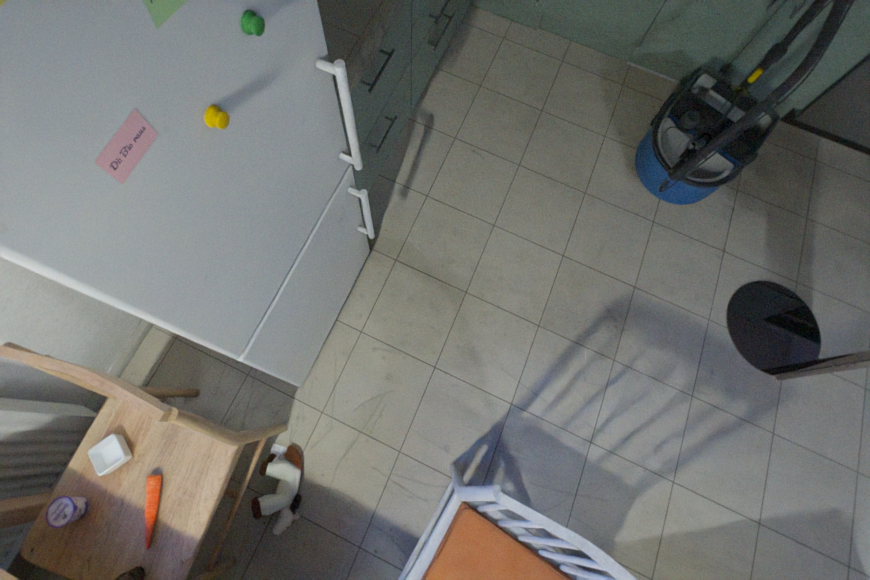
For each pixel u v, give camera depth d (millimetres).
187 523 1146
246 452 1624
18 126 408
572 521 1595
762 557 1582
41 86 413
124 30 467
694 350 1814
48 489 1403
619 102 2201
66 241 500
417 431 1671
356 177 1602
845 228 2024
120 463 1160
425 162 2046
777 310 1875
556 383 1749
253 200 836
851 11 1648
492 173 2042
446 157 2059
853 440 1725
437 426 1679
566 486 1631
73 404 1488
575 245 1942
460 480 1288
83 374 848
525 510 804
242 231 842
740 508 1631
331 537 1548
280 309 1170
